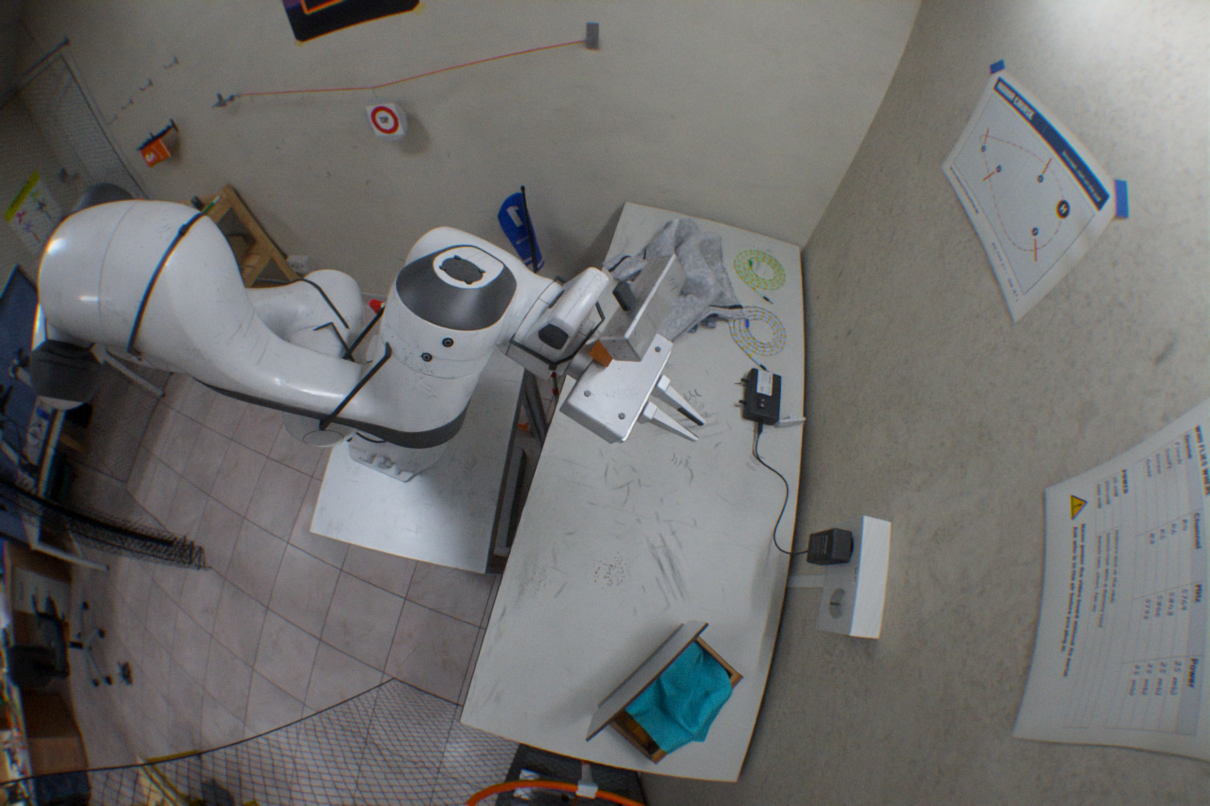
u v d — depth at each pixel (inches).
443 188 41.86
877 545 15.86
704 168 32.10
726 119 26.90
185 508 55.82
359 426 12.65
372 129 32.79
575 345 14.10
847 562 16.44
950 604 10.65
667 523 25.75
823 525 22.85
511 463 49.71
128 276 5.23
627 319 10.23
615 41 22.96
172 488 57.20
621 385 14.76
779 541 25.09
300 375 11.02
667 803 28.46
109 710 32.58
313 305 16.23
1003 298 10.40
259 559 53.25
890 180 19.78
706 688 20.74
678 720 19.04
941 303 14.84
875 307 21.48
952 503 12.29
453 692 47.27
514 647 22.80
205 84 24.65
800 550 24.91
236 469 59.11
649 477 26.93
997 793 3.55
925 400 15.49
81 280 4.22
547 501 26.36
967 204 12.26
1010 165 8.47
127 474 57.81
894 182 19.28
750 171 30.77
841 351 25.52
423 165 38.91
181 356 7.56
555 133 32.56
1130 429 3.64
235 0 14.26
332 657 48.19
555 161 35.66
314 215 49.87
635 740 19.22
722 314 30.31
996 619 8.04
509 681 21.96
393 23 22.48
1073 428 6.46
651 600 23.89
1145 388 2.90
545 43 24.10
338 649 48.73
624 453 27.58
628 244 35.06
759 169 30.25
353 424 12.54
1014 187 8.61
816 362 29.58
